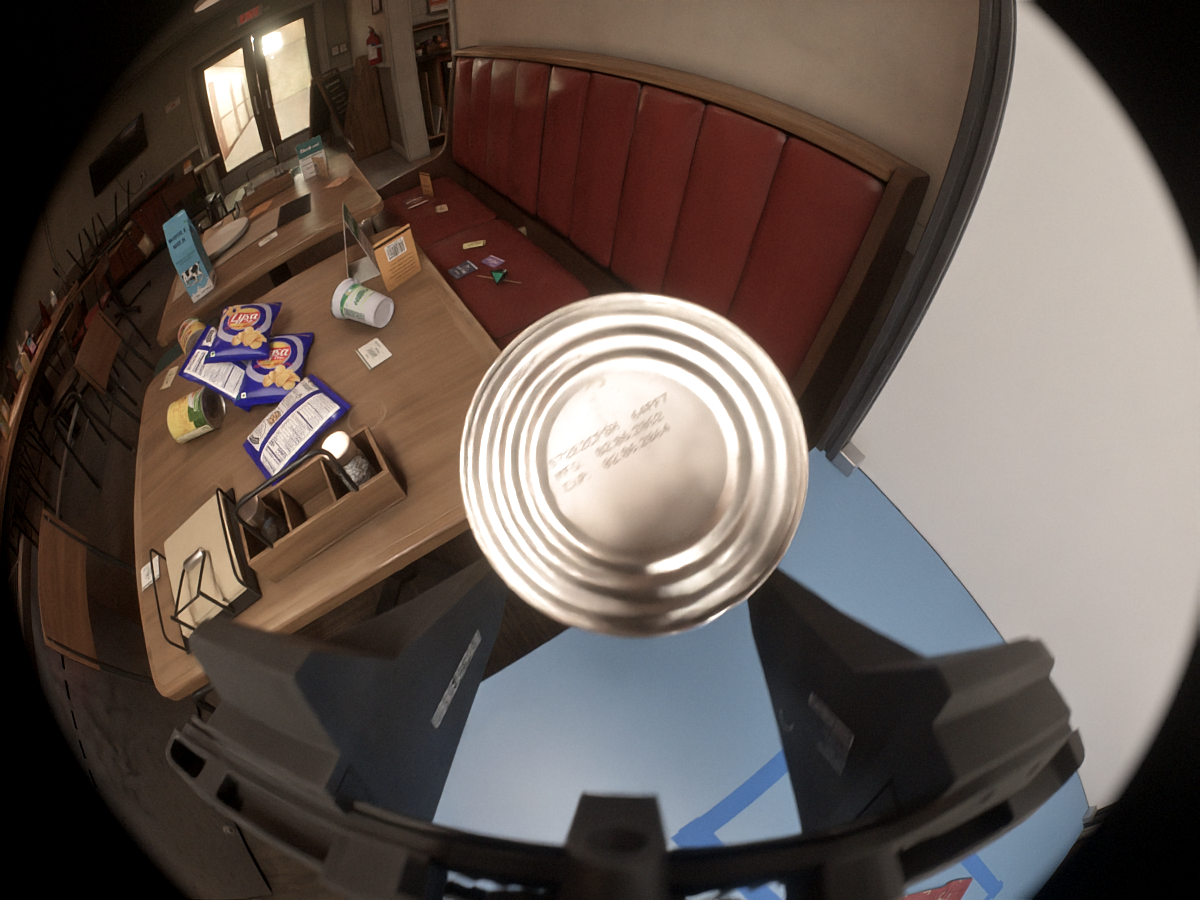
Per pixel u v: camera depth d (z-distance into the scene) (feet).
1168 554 0.466
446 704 0.279
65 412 4.312
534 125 3.630
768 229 2.362
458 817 1.087
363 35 8.034
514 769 1.203
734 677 1.381
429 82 9.140
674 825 1.098
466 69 4.117
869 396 1.499
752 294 2.662
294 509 1.585
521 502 0.324
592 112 2.976
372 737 0.194
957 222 0.878
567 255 4.613
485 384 0.336
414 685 0.242
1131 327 0.519
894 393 1.494
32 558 0.879
